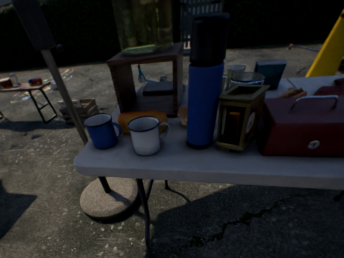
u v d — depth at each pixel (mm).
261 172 409
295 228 1088
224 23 309
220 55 341
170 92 779
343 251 967
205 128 446
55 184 1637
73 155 1946
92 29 5062
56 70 778
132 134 466
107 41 5180
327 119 375
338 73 2718
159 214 1274
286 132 393
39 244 1214
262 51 4162
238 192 1332
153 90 790
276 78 694
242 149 437
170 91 776
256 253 1011
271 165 420
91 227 1262
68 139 2215
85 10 4774
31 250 1189
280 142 412
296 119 389
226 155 465
